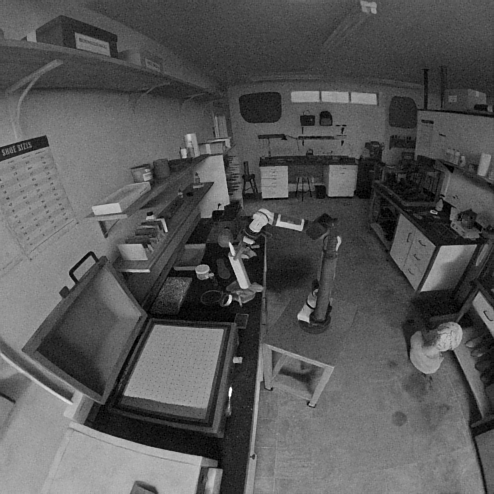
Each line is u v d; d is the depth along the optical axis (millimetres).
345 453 1063
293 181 5219
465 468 652
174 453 470
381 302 2250
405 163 2669
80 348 729
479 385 1057
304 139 4619
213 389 768
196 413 677
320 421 1317
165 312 1302
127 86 983
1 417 340
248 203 5055
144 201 996
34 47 278
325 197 5024
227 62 2289
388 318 2050
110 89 947
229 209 2075
